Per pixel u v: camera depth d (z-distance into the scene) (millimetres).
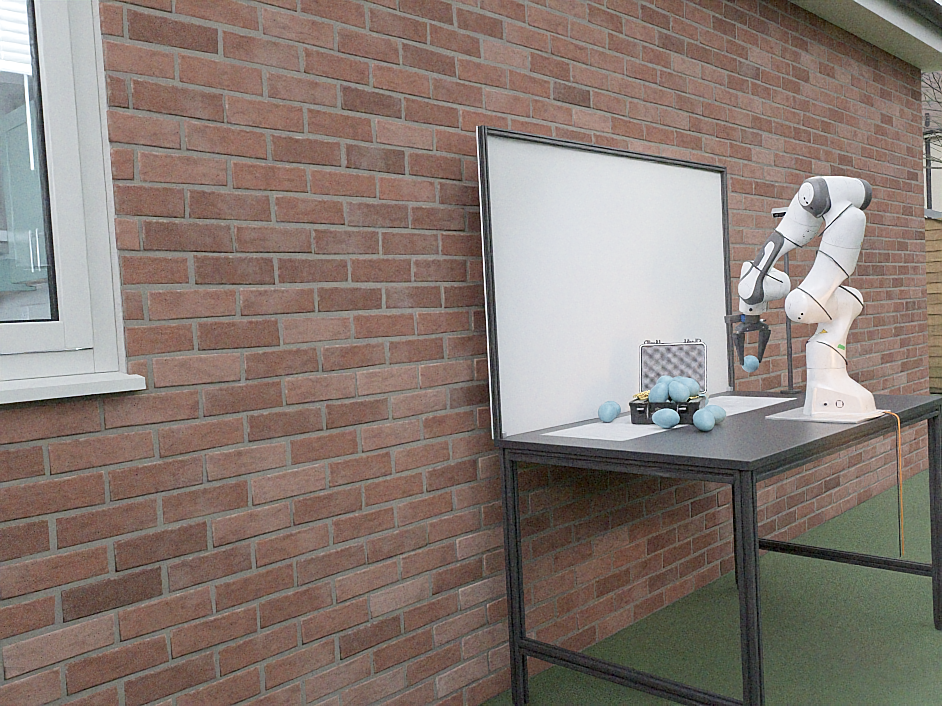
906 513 4650
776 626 3147
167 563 1914
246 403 2056
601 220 2937
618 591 3172
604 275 2948
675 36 3477
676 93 3479
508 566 2560
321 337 2215
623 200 3030
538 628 2840
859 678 2690
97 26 1833
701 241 3409
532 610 2815
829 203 2525
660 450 2200
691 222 3355
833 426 2450
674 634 3120
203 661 1974
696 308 3380
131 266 1858
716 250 3493
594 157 2911
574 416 2827
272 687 2105
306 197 2186
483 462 2648
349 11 2287
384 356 2367
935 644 2919
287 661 2136
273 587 2108
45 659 1726
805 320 2595
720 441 2291
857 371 4883
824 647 2938
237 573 2039
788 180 4239
